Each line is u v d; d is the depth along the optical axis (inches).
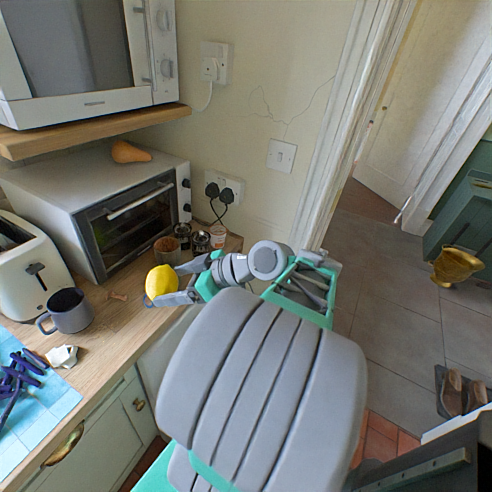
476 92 90.71
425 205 104.39
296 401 4.45
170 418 5.04
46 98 19.13
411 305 80.02
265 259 16.98
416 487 10.45
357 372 4.80
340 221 114.53
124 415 31.49
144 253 34.80
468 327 75.41
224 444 4.58
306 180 29.15
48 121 19.81
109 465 33.21
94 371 22.63
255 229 37.79
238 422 4.50
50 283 25.44
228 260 18.80
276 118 28.00
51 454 21.19
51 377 21.91
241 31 25.34
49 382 21.60
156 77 26.78
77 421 20.61
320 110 25.47
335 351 5.14
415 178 117.98
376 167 137.64
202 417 4.75
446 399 57.48
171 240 33.30
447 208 96.38
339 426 4.20
